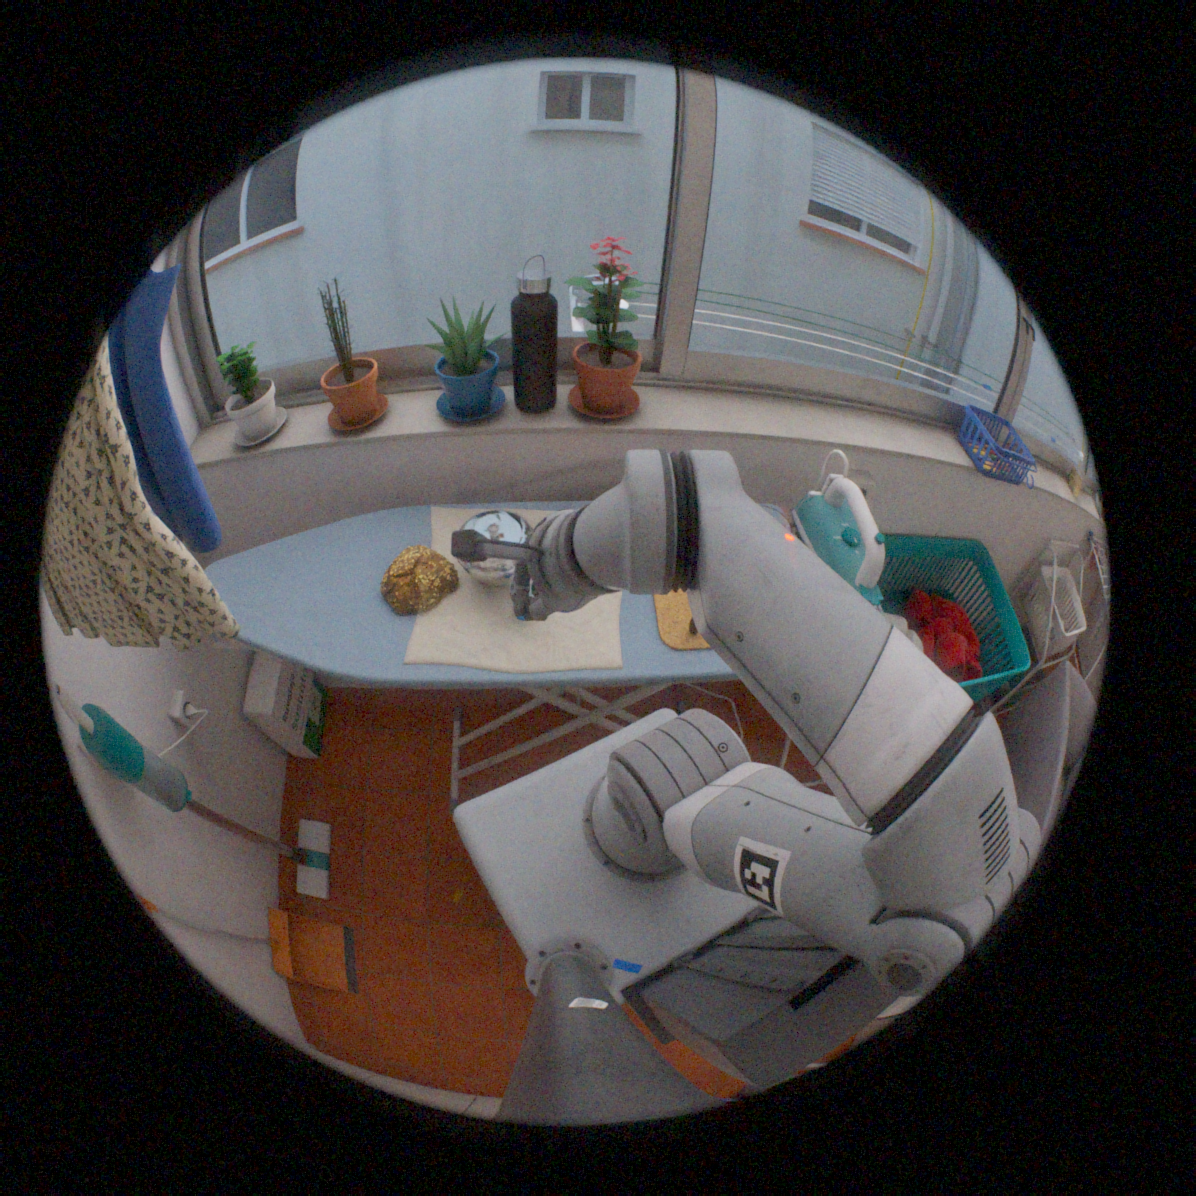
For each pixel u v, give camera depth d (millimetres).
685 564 246
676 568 249
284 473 885
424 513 871
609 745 591
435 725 1578
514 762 1521
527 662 713
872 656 164
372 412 838
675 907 477
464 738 1483
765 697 197
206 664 1058
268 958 950
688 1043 282
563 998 188
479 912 1241
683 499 235
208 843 898
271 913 1064
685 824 317
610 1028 123
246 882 1022
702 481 236
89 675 558
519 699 1644
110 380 180
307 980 981
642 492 236
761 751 1551
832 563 790
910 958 114
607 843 469
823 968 203
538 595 418
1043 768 814
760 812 274
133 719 709
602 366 797
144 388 306
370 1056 841
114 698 647
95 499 238
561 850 516
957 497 996
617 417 840
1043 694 1007
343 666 696
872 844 146
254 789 1215
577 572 328
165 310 262
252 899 1019
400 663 704
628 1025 137
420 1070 844
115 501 253
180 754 878
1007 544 1145
